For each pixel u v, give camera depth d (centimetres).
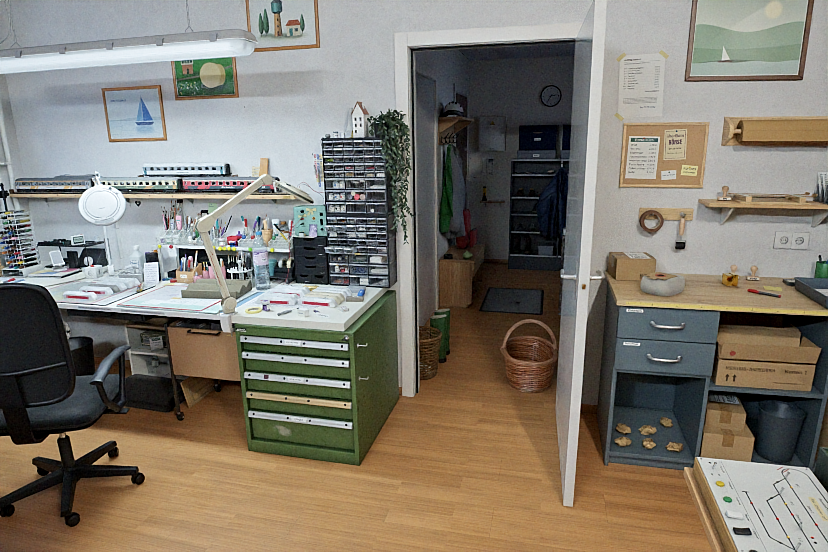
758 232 269.4
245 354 265.3
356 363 254.7
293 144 316.0
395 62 289.1
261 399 272.7
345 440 266.9
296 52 301.9
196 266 330.2
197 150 331.7
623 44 262.7
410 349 329.6
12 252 331.8
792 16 242.6
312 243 310.5
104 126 343.2
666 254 282.6
